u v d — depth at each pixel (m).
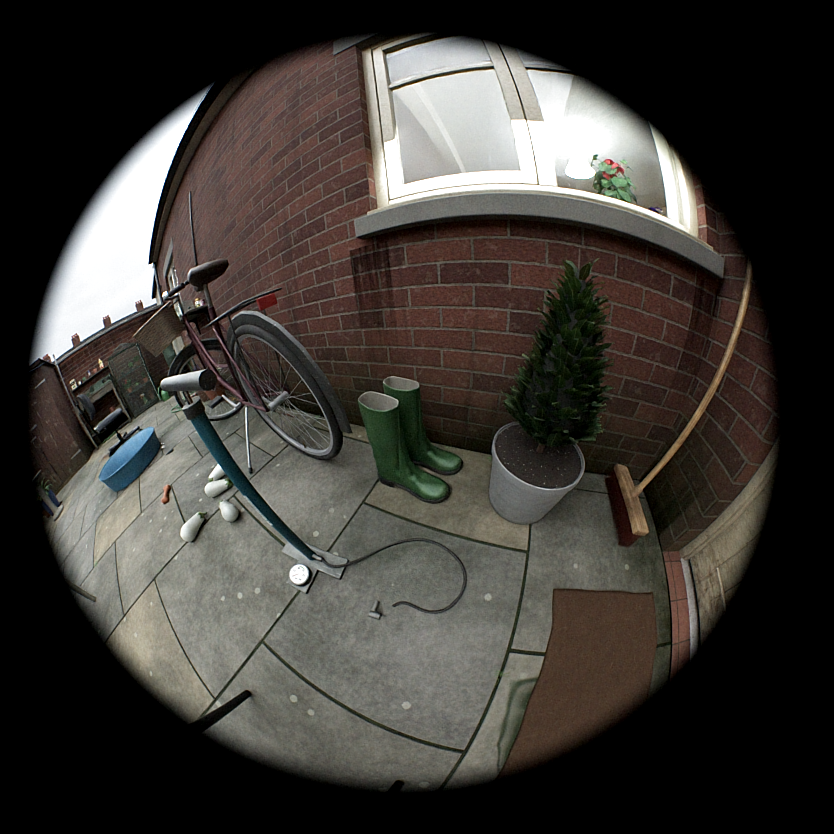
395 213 0.476
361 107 0.244
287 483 0.819
